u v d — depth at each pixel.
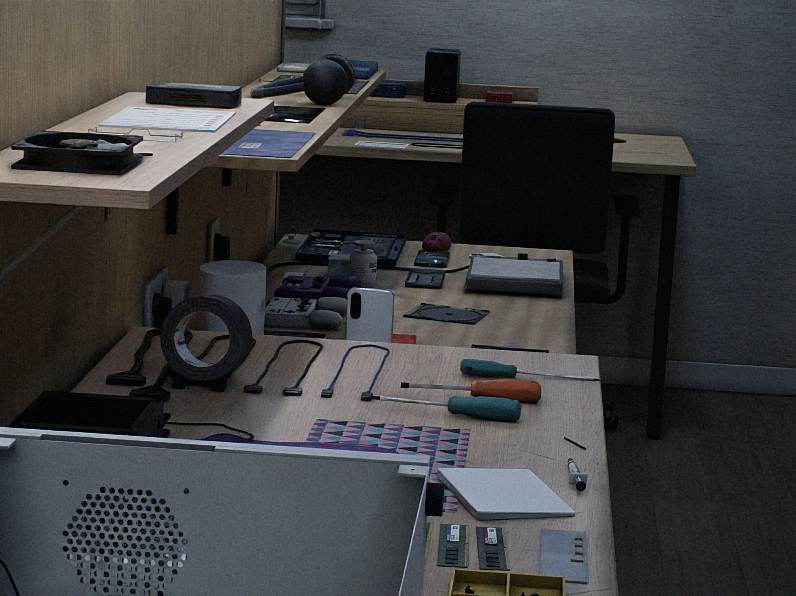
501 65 6.213
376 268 4.061
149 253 3.137
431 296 3.995
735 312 6.312
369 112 6.015
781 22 6.115
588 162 5.452
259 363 2.797
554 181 5.475
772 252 6.263
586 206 5.488
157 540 1.849
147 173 2.115
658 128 6.213
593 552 2.061
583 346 6.375
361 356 2.867
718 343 6.337
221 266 3.171
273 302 3.753
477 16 6.187
